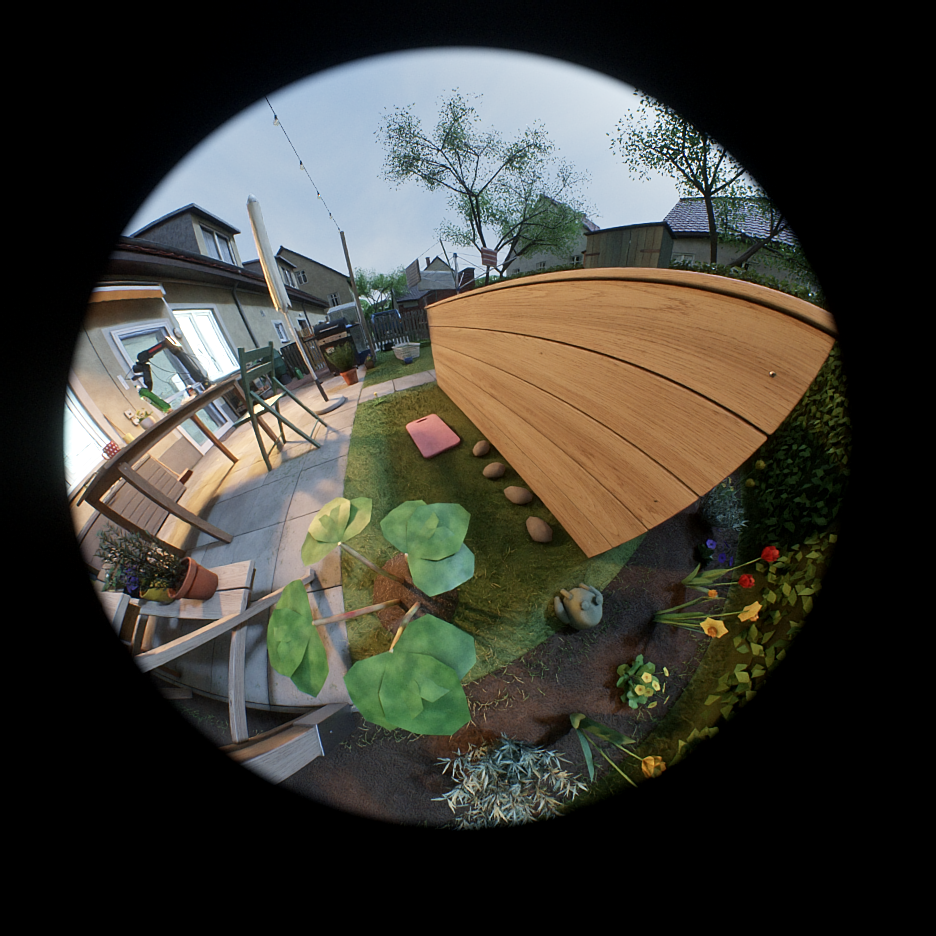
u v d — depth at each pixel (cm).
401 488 78.6
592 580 39.5
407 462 91.9
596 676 17.8
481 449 88.4
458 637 16.8
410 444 103.6
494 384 71.9
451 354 106.5
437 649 15.2
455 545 27.4
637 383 22.4
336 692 17.4
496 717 15.1
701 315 9.3
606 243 94.5
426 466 88.6
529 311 39.3
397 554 54.6
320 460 98.5
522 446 67.7
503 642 31.2
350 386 214.0
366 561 32.8
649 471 23.9
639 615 25.9
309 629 15.1
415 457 94.4
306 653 11.9
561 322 32.4
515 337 49.0
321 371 374.7
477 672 25.4
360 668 11.8
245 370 57.4
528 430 60.6
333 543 28.1
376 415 134.5
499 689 21.0
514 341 50.2
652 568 34.8
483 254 156.6
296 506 70.6
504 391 66.8
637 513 27.3
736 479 41.9
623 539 31.3
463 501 71.0
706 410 12.6
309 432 129.4
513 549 53.3
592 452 37.1
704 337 10.1
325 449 107.4
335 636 30.8
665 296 12.5
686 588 24.5
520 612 37.2
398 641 15.8
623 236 76.6
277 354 310.3
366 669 11.9
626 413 26.3
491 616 37.5
